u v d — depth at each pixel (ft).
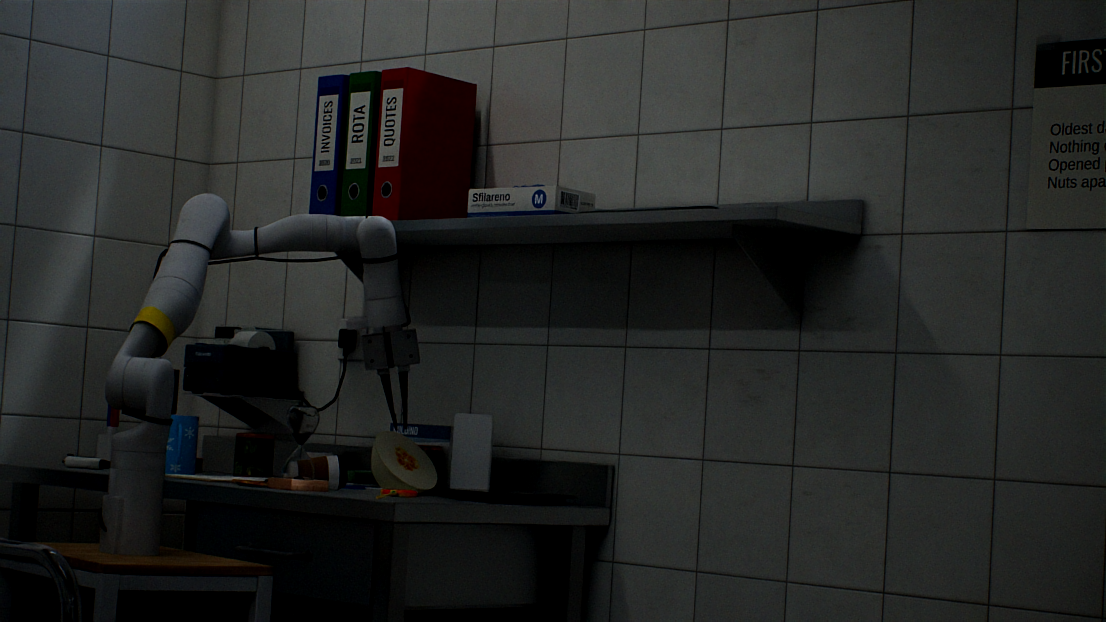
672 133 12.803
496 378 13.634
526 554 12.688
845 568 11.661
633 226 12.029
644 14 13.045
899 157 11.663
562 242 13.283
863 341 11.715
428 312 14.124
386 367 12.909
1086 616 10.642
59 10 14.919
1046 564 10.822
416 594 12.022
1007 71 11.243
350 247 12.938
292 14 15.389
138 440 11.542
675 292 12.673
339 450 14.514
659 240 12.760
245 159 15.610
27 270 14.728
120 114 15.300
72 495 15.001
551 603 12.850
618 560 12.789
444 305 14.025
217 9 15.946
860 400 11.693
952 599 11.180
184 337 15.722
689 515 12.445
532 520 12.345
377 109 13.595
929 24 11.607
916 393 11.449
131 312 15.372
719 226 11.739
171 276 12.160
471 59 14.062
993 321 11.163
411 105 13.390
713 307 12.464
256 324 15.349
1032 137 11.085
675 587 12.468
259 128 15.531
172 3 15.639
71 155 14.993
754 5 12.459
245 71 15.705
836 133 11.969
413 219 13.411
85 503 15.081
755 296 12.258
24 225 14.710
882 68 11.794
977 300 11.241
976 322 11.233
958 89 11.441
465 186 13.791
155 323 11.914
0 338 14.570
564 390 13.218
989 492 11.086
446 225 12.927
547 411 13.301
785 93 12.243
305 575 12.124
